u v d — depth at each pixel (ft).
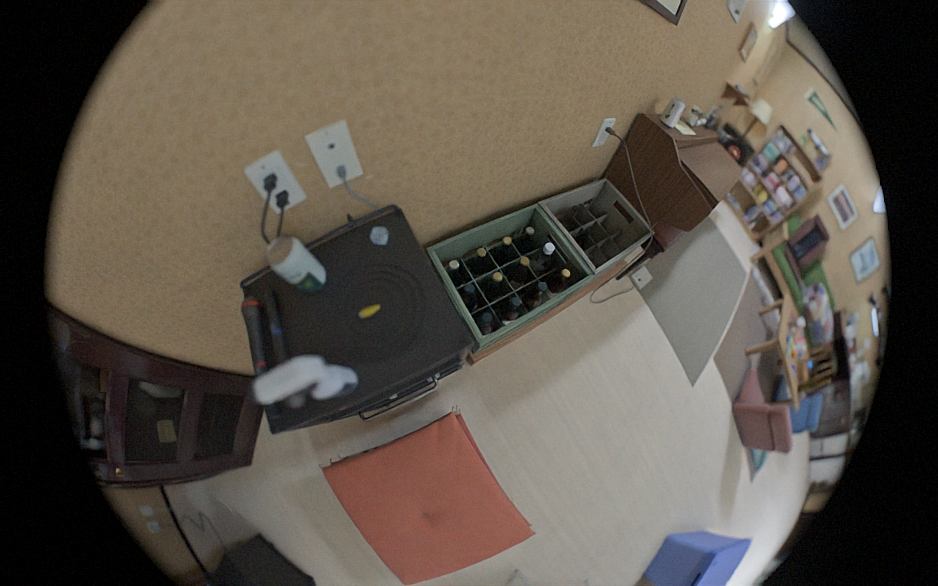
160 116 0.297
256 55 0.460
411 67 0.921
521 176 2.241
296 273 1.094
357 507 1.753
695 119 2.020
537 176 2.368
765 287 4.505
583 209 3.143
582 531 2.245
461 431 2.278
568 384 3.361
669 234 2.873
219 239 1.027
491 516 1.817
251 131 0.729
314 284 1.261
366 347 1.231
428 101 1.152
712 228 5.228
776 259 3.788
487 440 2.983
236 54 0.392
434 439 2.207
